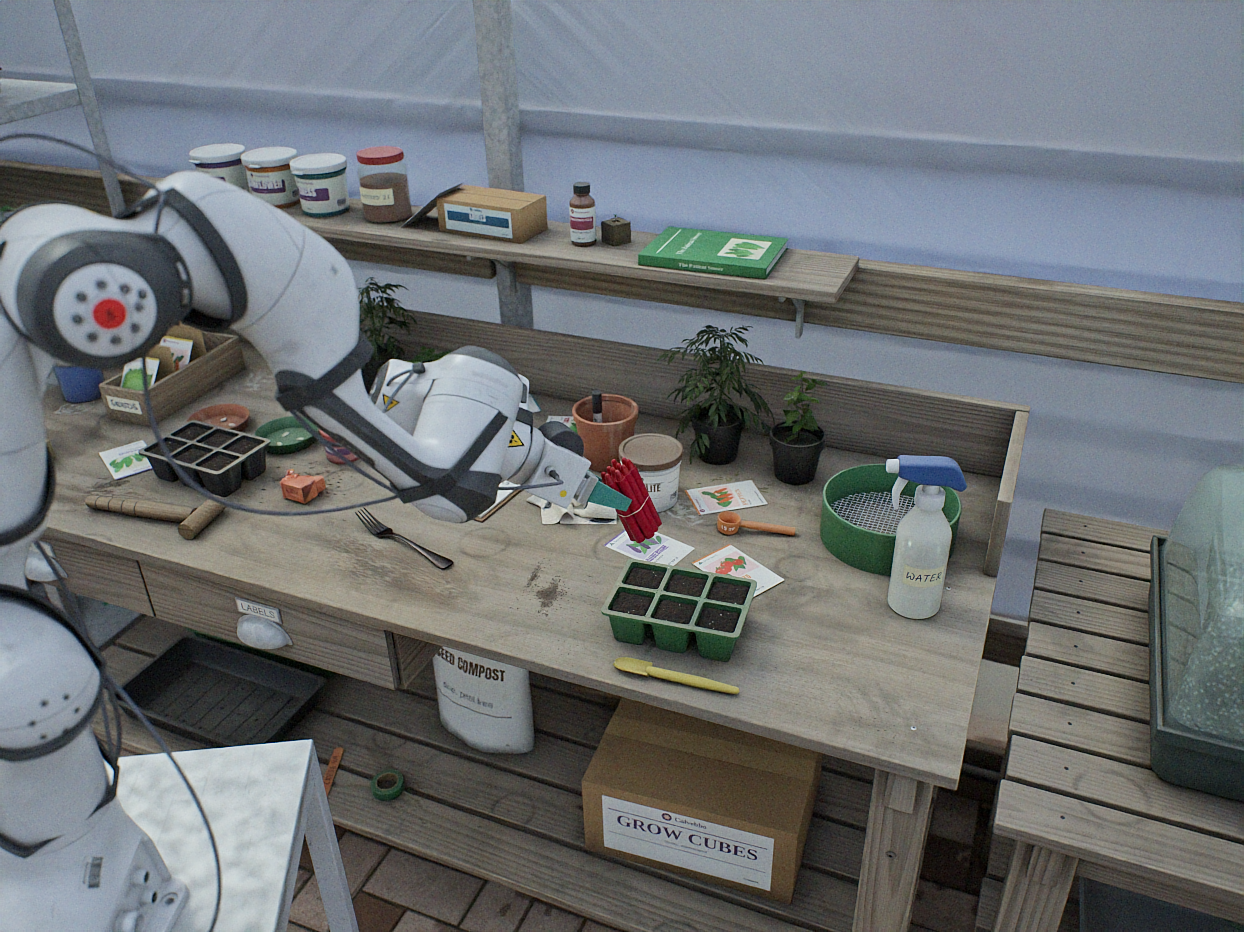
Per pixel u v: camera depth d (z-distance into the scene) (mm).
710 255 1647
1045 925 1255
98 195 2294
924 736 1218
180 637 2227
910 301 1694
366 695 2142
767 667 1325
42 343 747
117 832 991
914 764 1181
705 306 1843
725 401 1710
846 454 1782
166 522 1640
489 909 2002
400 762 1983
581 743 2026
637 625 1342
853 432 1770
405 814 1876
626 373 1893
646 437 1657
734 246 1681
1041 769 1236
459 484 1016
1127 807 1188
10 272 760
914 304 1694
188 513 1618
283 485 1678
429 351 1928
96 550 1654
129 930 963
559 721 2068
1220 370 1559
